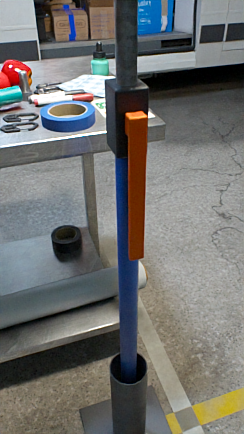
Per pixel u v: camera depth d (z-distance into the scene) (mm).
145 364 911
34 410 1155
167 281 1590
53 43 2800
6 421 1129
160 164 2421
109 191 2164
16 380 1235
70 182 2247
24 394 1196
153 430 1098
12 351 1091
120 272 697
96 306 1224
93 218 1518
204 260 1692
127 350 825
